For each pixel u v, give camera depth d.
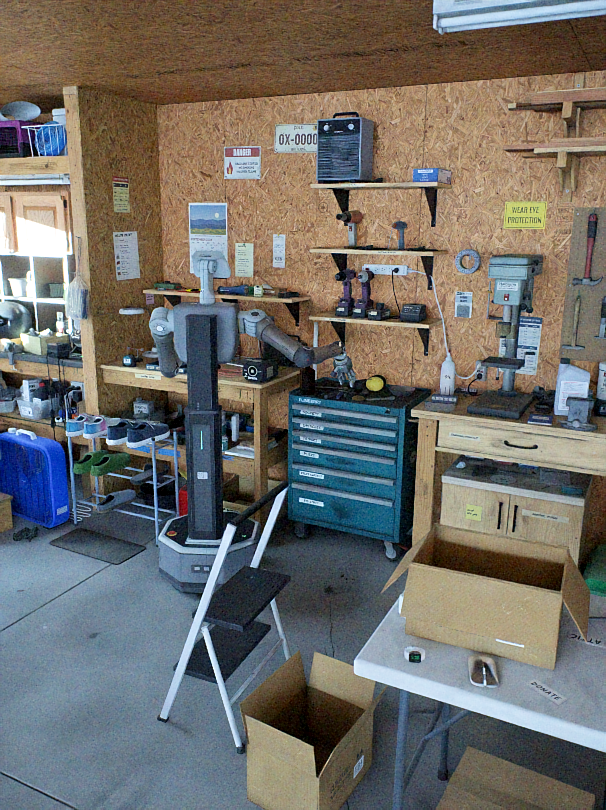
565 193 3.343
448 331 3.807
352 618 3.221
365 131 3.588
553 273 3.505
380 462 3.606
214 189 4.260
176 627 3.134
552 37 2.681
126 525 4.179
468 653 1.711
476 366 3.732
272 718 2.253
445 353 3.842
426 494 3.436
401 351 3.953
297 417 3.791
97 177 3.937
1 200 4.620
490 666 1.626
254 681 2.771
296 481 3.903
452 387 3.591
